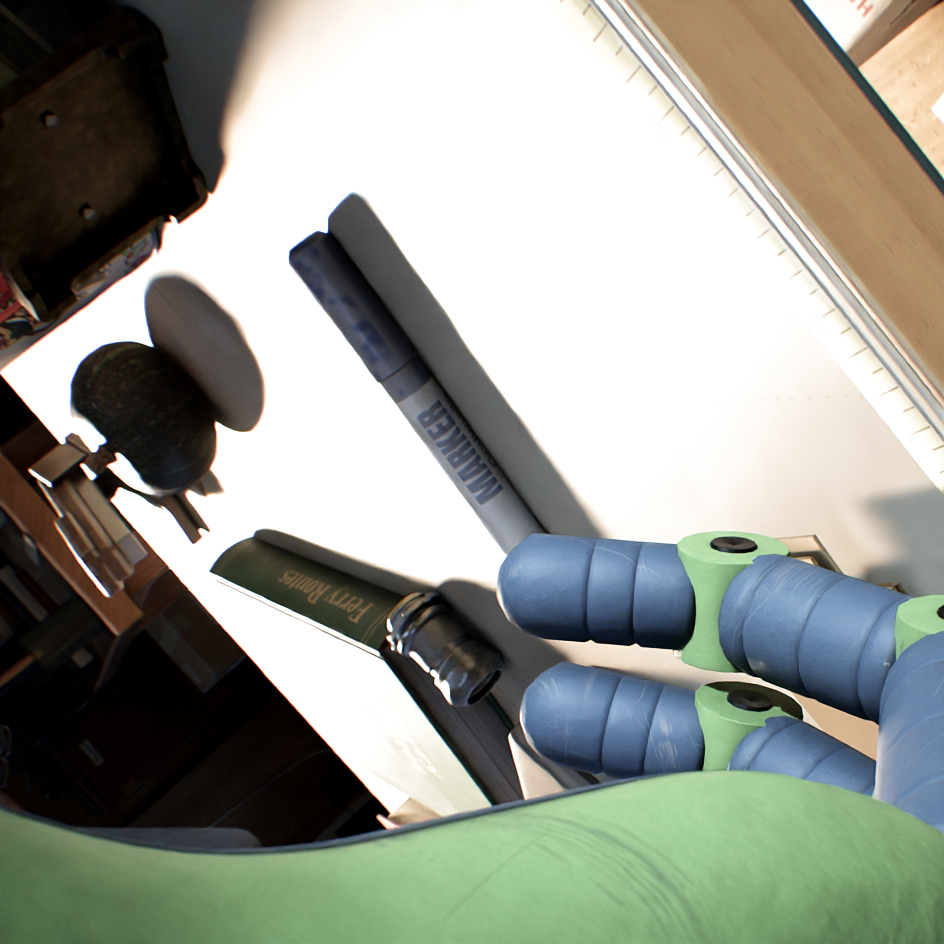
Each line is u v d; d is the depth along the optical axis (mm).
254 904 96
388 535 685
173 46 488
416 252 464
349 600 748
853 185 325
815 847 117
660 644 219
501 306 448
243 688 5812
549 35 338
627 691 217
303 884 100
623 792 117
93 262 540
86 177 520
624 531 496
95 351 730
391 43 389
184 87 504
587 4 320
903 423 344
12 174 494
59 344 904
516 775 760
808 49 325
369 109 422
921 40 1081
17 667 2025
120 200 539
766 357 366
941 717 165
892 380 335
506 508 532
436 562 662
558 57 342
